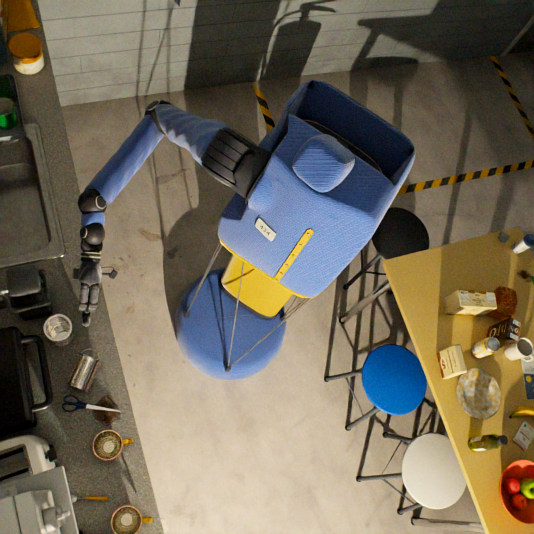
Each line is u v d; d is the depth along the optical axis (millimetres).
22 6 2217
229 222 1662
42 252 1881
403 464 2371
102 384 1777
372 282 3157
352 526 2660
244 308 2738
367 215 1396
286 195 1434
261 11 2912
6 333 1651
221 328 2677
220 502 2567
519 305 2426
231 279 2580
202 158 1500
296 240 1531
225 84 3406
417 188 3462
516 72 4063
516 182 3673
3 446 1479
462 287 2391
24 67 2074
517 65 4094
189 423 2662
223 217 1674
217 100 3359
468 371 2237
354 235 1457
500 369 2292
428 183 3495
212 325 2672
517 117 3895
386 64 3751
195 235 3014
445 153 3618
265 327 2728
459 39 3731
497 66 4035
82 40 2702
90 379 1717
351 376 2930
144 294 2836
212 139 1522
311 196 1389
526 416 2243
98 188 1723
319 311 3020
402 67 3807
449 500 2358
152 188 3055
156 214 3006
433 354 2247
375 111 3609
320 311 3022
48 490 1123
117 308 2780
